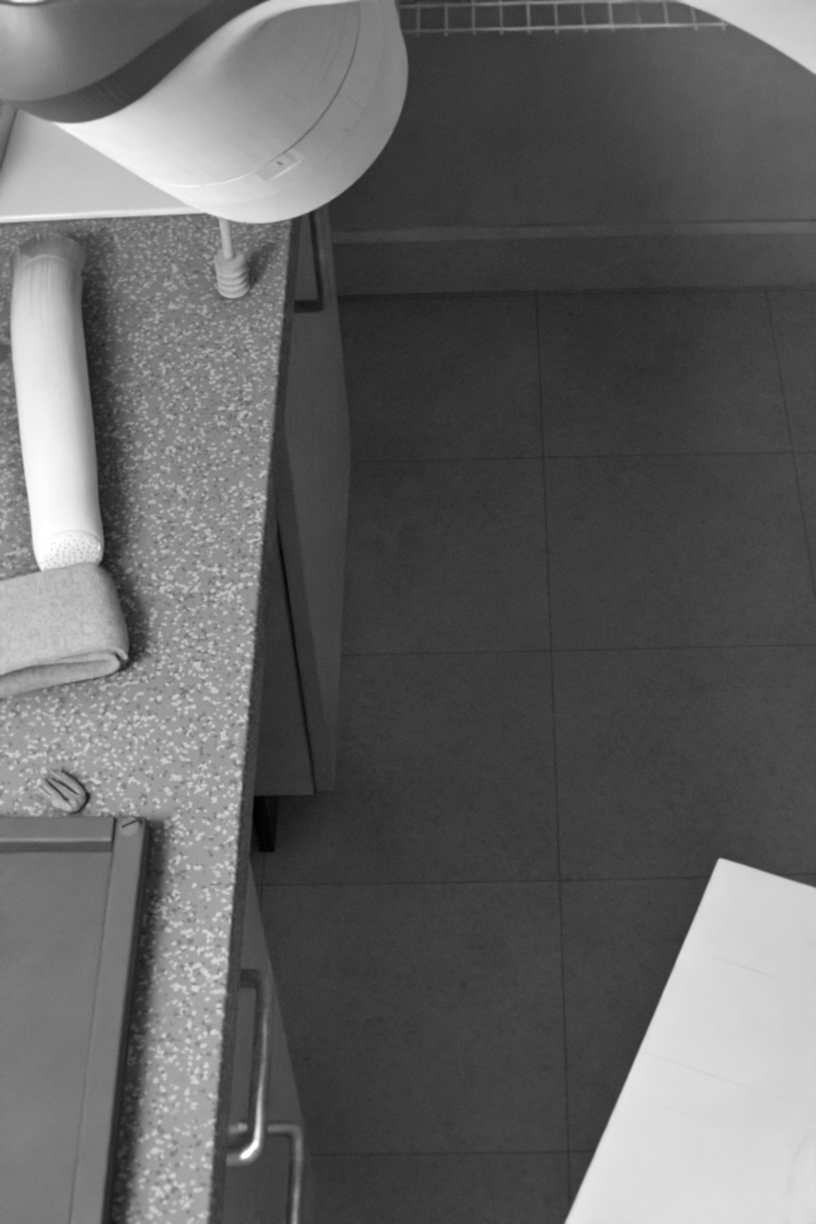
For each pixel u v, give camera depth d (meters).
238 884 1.006
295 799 2.143
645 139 2.502
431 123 2.492
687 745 2.162
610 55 2.410
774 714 2.183
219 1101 0.922
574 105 2.467
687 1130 1.040
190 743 1.060
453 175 2.551
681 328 2.607
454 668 2.250
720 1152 1.031
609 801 2.119
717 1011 1.087
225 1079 0.940
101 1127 0.893
